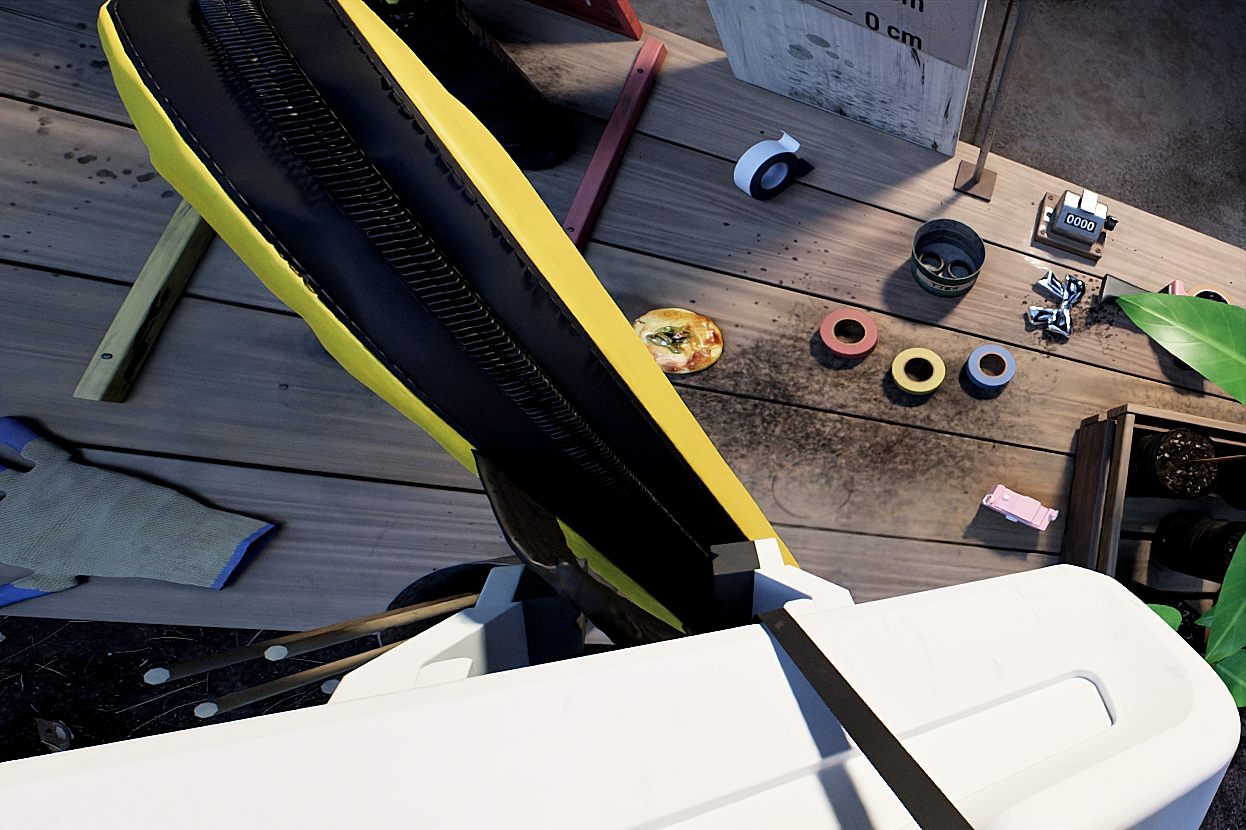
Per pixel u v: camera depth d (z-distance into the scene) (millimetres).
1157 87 1872
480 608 97
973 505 670
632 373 117
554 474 115
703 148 596
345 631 285
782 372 601
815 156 644
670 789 70
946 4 489
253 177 79
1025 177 755
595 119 562
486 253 93
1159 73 1883
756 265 604
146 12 82
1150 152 1824
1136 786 78
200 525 407
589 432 116
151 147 80
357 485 453
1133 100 1822
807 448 602
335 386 455
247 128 79
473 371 97
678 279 571
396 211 86
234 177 78
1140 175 1795
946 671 101
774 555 134
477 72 423
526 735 71
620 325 127
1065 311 740
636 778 70
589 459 118
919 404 658
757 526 177
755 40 557
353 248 84
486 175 94
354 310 86
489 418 102
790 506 589
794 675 92
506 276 95
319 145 82
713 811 70
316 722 65
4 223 385
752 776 74
